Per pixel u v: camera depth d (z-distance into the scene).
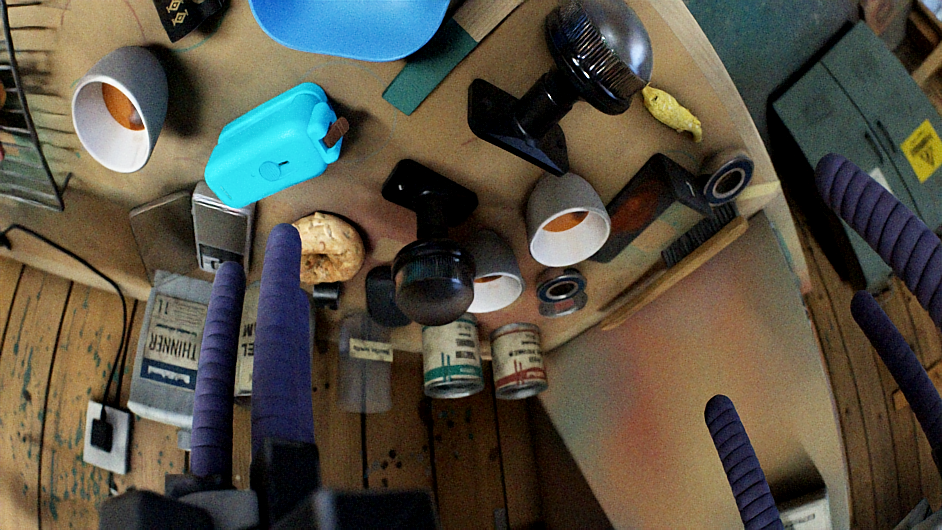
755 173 0.313
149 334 0.281
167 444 0.332
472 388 0.521
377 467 0.516
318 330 0.506
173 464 0.327
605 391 0.573
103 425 0.251
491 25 0.181
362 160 0.260
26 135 0.099
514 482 0.644
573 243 0.315
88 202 0.196
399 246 0.360
